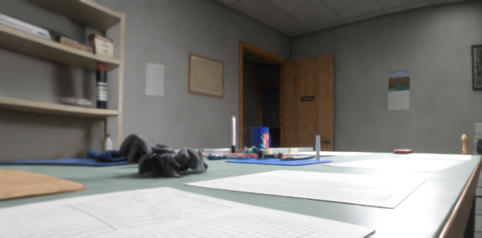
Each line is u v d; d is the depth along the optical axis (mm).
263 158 865
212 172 516
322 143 4297
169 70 2961
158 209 216
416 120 3717
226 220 192
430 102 3619
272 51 4415
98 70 2037
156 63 2816
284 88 4724
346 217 205
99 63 2062
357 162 785
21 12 2093
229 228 174
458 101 3439
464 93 3399
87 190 292
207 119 3418
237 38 3800
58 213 197
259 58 5990
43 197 265
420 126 3691
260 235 161
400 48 3811
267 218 198
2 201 263
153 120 2818
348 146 4254
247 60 6069
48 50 1907
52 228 164
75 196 260
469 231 1342
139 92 2662
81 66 2170
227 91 3674
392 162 796
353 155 1272
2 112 2020
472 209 1335
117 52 2438
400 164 726
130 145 433
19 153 2046
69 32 2199
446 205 246
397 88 3841
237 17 3787
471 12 3312
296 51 4739
